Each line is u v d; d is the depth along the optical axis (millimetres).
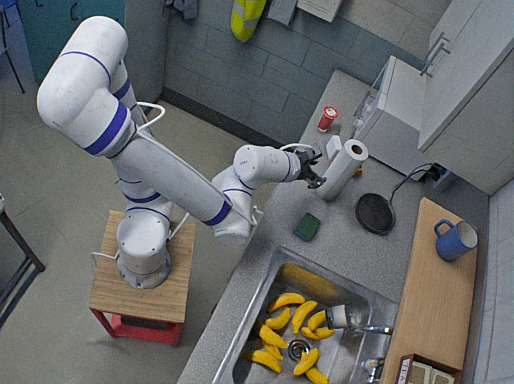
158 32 2098
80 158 2286
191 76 2425
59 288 1828
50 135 2315
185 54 2296
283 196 1409
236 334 1090
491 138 900
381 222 1440
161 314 1251
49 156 2231
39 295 1773
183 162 831
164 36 2203
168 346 1832
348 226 1410
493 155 935
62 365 1619
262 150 1016
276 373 1210
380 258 1368
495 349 701
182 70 2414
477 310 838
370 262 1348
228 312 1125
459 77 942
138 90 2267
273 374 1206
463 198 1209
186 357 1825
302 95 2191
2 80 2451
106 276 1268
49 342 1660
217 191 925
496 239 916
